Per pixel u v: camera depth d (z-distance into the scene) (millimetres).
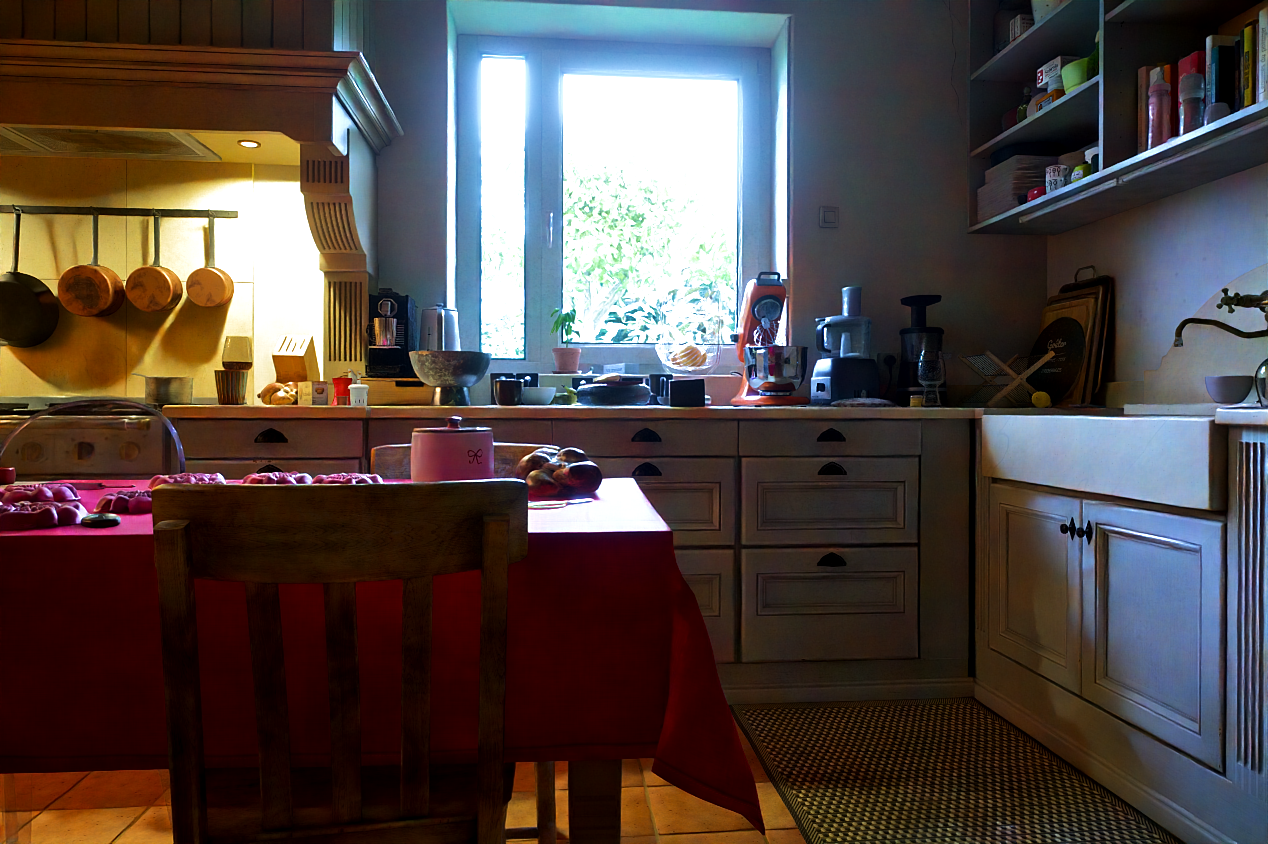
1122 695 1926
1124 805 1870
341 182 2610
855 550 2537
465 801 929
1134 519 1885
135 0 2391
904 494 2557
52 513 984
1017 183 2912
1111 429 1922
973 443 3250
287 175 3008
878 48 3208
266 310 3003
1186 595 1749
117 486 1450
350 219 2681
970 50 3159
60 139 2699
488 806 879
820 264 3191
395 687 930
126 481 1586
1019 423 2301
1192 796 1719
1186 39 2415
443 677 933
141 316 2944
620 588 943
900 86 3217
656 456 2508
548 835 1337
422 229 3052
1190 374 2493
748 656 2507
